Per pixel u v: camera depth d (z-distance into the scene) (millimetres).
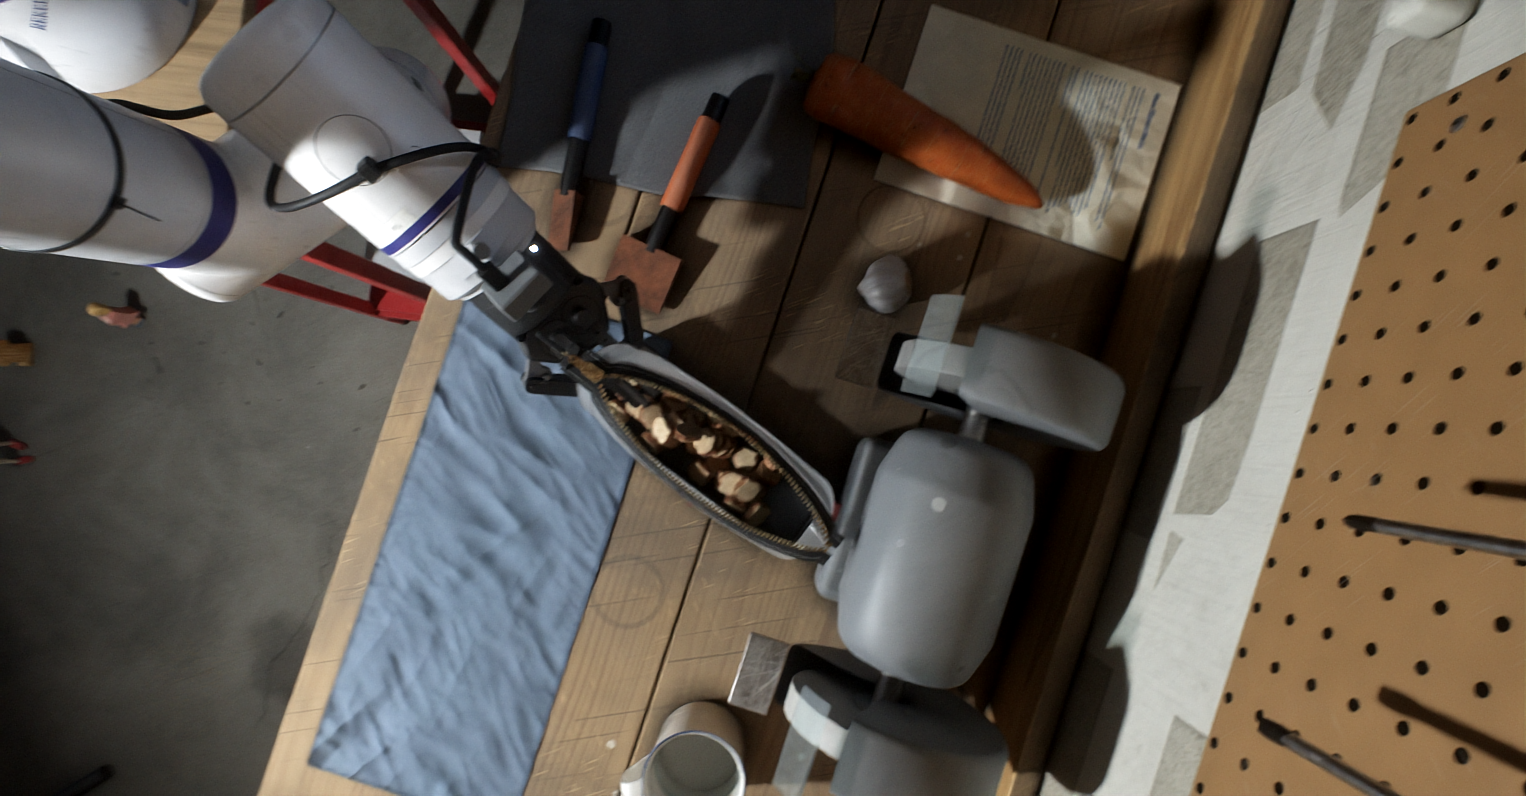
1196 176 632
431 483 709
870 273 675
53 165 382
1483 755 267
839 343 712
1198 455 544
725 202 715
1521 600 271
